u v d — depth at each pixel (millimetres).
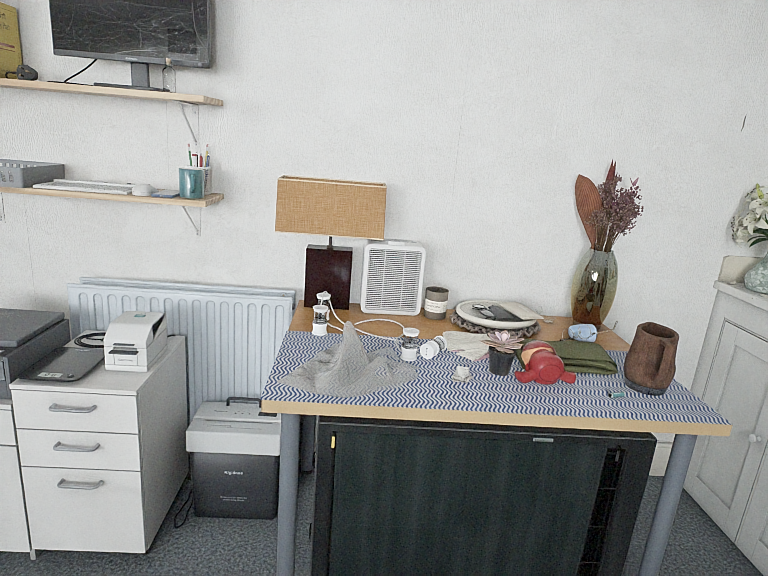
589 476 1448
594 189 1887
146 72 1715
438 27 1803
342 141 1898
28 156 1874
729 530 1966
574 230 2024
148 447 1576
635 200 2000
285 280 2039
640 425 1315
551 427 1440
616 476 1623
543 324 1969
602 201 1908
